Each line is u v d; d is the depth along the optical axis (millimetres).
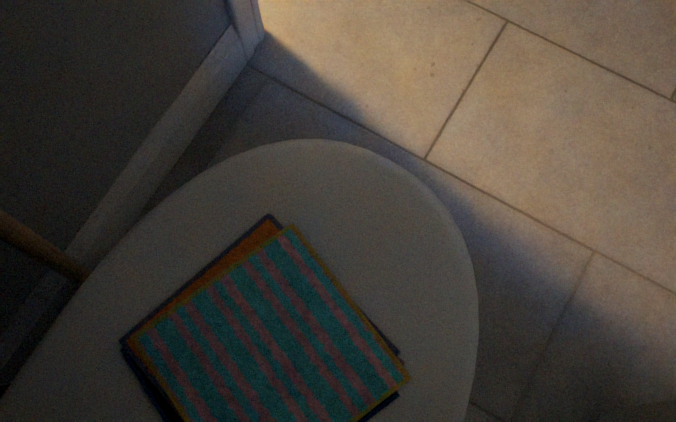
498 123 1191
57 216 963
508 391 1058
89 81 874
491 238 1130
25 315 1005
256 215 670
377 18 1257
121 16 866
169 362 623
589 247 1123
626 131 1183
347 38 1246
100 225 1061
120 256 664
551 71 1219
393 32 1248
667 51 1227
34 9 727
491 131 1187
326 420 606
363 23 1255
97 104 915
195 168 1175
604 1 1260
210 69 1130
